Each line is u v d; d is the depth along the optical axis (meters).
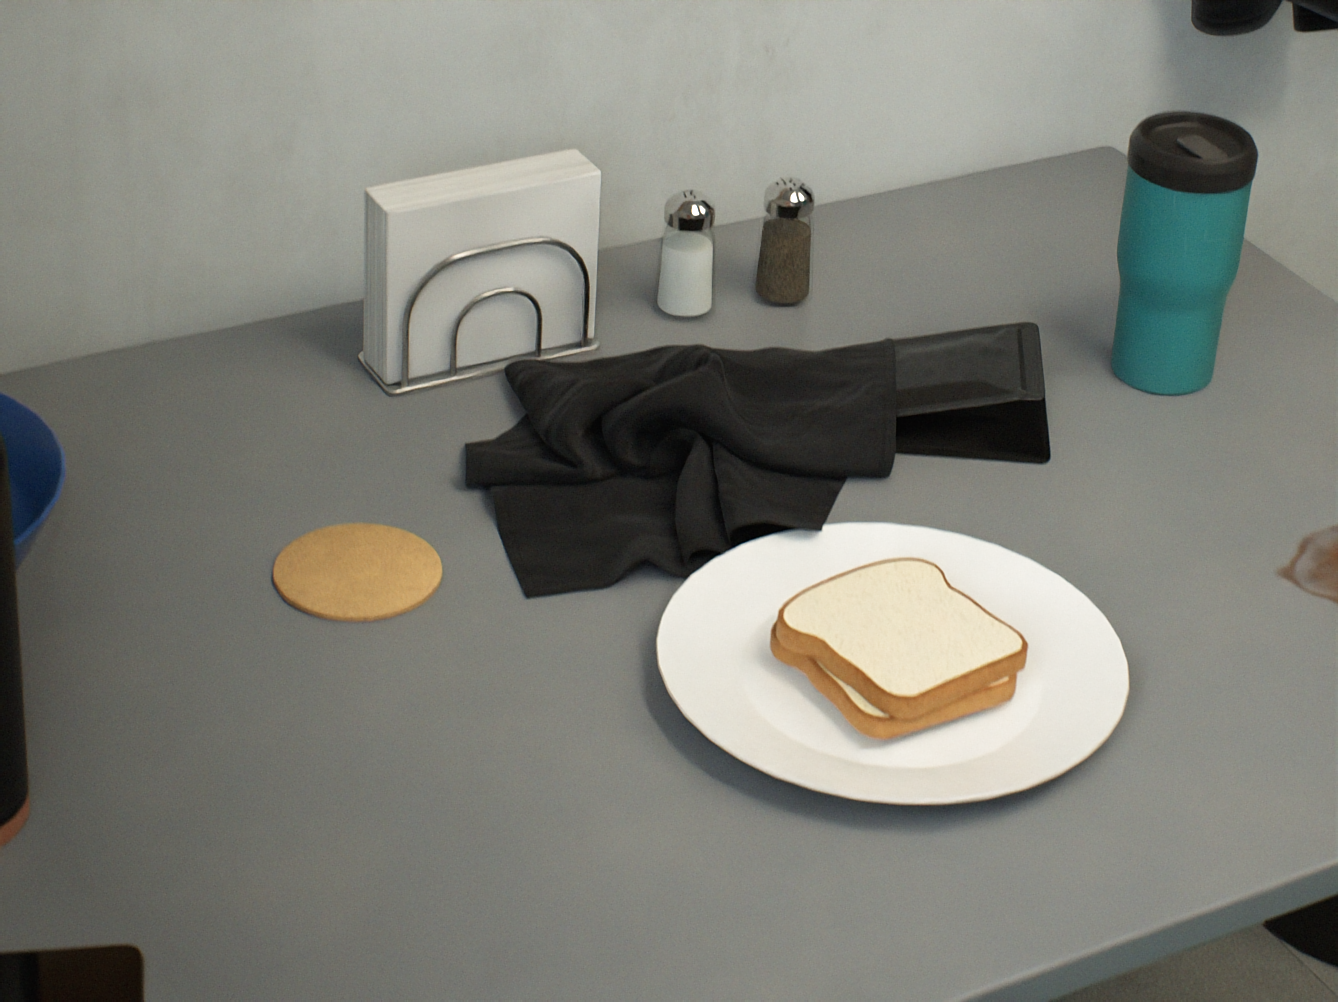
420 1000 1.415
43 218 1.883
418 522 1.774
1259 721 1.660
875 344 1.945
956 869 1.528
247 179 1.948
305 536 1.744
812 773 1.562
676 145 2.118
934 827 1.557
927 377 1.894
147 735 1.577
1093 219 2.191
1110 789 1.596
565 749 1.592
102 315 1.935
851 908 1.496
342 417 1.872
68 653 1.636
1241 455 1.910
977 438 1.889
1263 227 2.470
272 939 1.445
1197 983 2.558
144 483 1.790
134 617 1.669
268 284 1.991
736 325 2.012
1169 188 1.896
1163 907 1.514
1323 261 2.527
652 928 1.472
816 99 2.165
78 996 1.388
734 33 2.101
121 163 1.895
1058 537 1.810
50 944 1.431
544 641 1.677
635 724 1.616
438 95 1.996
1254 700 1.677
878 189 2.234
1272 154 2.438
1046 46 2.259
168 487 1.788
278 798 1.539
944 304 2.060
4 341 1.906
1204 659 1.708
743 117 2.138
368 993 1.417
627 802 1.557
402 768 1.568
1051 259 2.130
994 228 2.167
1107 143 2.336
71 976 1.400
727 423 1.823
